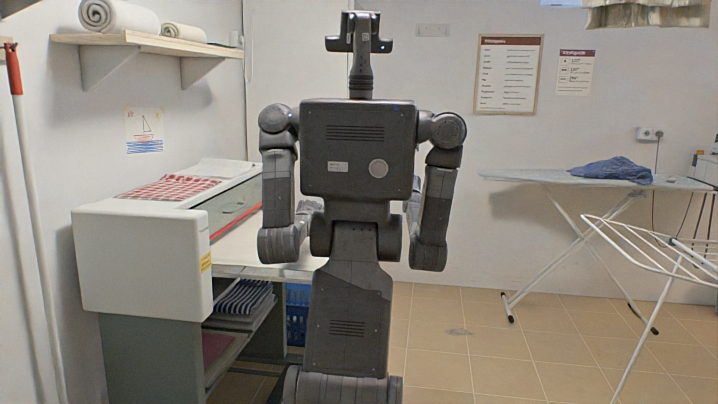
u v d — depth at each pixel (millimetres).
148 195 1543
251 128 2742
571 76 2984
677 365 2485
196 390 1484
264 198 1177
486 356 2539
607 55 2927
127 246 1383
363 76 1174
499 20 2974
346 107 1139
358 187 1179
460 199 3274
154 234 1360
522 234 3265
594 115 3018
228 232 1826
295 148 1245
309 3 2532
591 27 1620
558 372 2405
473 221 3296
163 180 1782
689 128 2952
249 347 2435
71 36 1317
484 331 2797
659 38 2862
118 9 1342
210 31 2282
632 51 2901
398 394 1127
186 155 2123
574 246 2963
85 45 1433
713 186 2627
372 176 1168
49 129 1350
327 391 1137
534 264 3301
